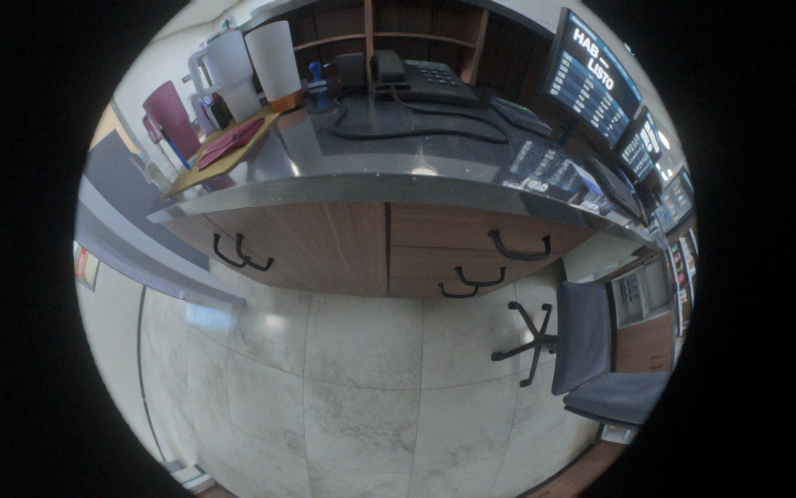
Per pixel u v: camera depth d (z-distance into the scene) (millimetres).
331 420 582
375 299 874
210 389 531
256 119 194
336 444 508
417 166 149
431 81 222
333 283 579
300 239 287
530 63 274
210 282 618
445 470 395
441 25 256
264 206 200
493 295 862
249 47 95
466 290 606
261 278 655
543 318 769
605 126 169
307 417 577
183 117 146
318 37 303
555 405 468
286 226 248
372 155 157
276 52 127
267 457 371
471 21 181
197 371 567
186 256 679
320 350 755
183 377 494
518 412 524
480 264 356
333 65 232
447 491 283
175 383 427
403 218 221
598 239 513
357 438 536
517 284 880
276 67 152
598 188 163
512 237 242
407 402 638
